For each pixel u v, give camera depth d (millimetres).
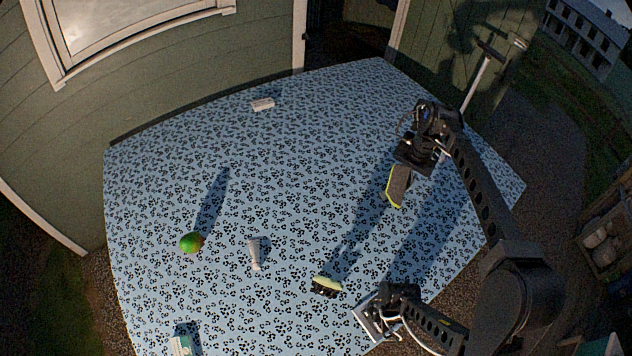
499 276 182
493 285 187
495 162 1049
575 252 1541
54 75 564
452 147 409
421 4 1387
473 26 1214
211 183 877
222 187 871
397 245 782
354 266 735
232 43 1081
